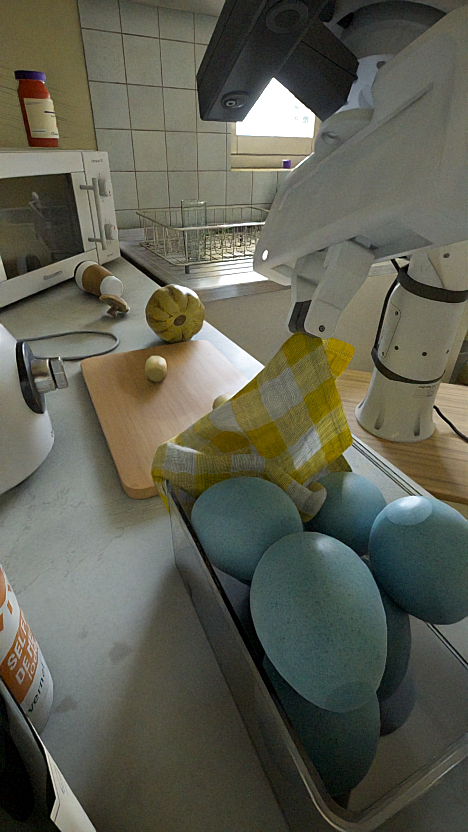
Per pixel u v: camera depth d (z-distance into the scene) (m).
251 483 0.236
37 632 0.278
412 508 0.217
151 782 0.214
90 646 0.271
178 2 1.087
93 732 0.232
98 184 0.964
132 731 0.232
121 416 0.473
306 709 0.184
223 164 1.411
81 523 0.357
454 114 0.143
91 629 0.280
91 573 0.316
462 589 0.203
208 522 0.229
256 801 0.209
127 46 1.133
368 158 0.196
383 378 0.771
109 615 0.289
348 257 0.214
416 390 0.747
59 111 1.136
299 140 1.636
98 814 0.203
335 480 0.276
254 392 0.262
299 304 0.242
